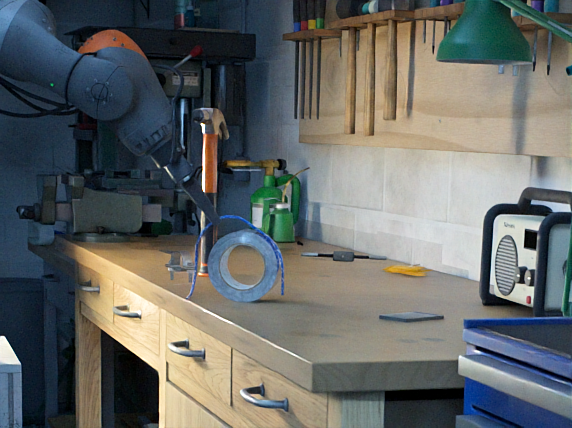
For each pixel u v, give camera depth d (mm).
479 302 2673
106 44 2450
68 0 6198
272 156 4458
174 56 4228
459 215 3163
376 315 2434
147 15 6035
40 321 6039
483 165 3040
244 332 2219
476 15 2256
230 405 2513
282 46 4321
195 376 2742
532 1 2596
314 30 3676
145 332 3157
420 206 3370
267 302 2569
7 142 6225
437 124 3154
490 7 2254
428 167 3318
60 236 3926
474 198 3088
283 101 4331
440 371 1979
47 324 5173
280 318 2356
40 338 6057
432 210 3305
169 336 2937
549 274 2393
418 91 3247
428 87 3193
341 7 3482
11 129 6221
